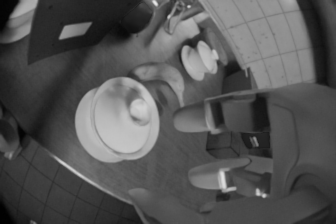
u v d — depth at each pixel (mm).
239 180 110
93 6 113
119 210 1034
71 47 174
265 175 100
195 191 367
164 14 393
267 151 1185
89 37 180
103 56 236
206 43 470
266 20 483
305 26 400
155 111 222
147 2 241
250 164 114
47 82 152
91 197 889
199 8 433
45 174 657
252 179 99
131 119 158
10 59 90
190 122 123
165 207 53
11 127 237
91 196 892
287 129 54
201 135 434
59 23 101
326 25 274
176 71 336
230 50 651
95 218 846
